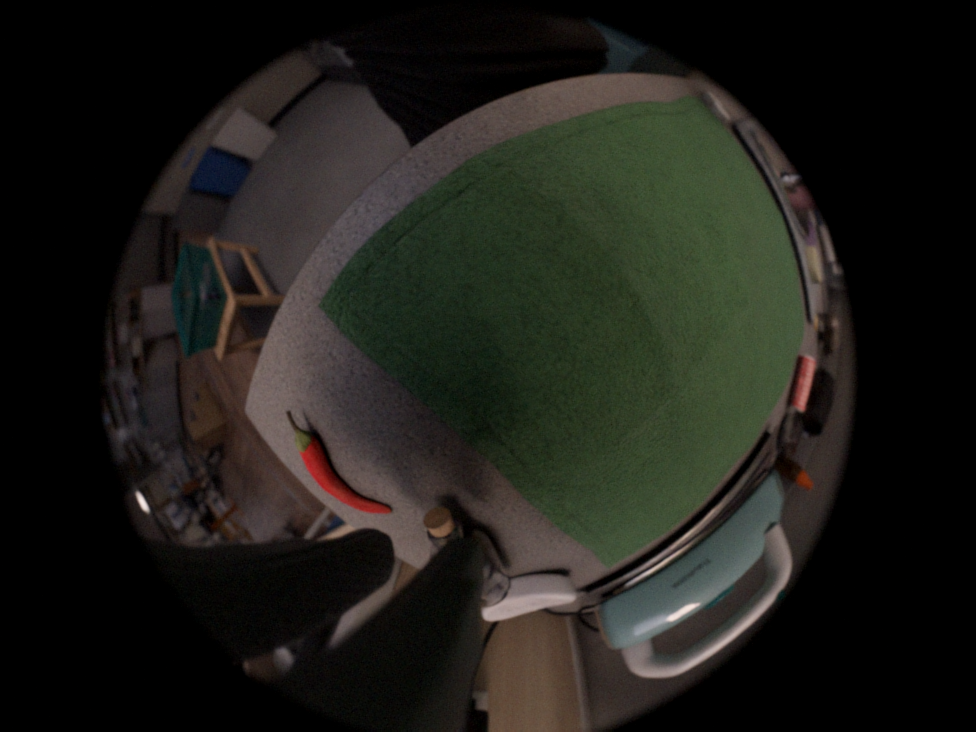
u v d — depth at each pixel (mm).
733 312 70
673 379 81
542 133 56
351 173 749
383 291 82
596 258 70
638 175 59
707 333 77
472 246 76
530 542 126
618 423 93
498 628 151
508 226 73
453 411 92
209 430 1038
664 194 60
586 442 96
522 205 69
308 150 653
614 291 74
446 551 51
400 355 88
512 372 89
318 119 548
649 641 60
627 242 71
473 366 89
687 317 77
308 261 83
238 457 1420
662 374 82
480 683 68
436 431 103
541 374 89
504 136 63
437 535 90
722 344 77
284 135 545
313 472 100
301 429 99
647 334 77
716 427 90
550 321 83
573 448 97
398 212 76
